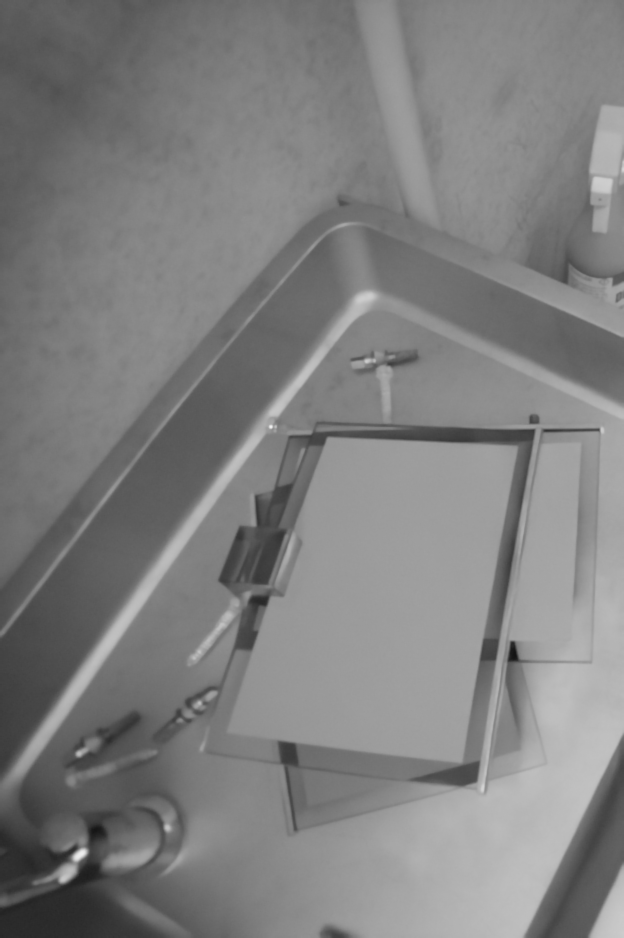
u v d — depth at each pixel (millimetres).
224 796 291
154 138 254
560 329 365
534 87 541
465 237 561
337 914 278
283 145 323
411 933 278
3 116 200
